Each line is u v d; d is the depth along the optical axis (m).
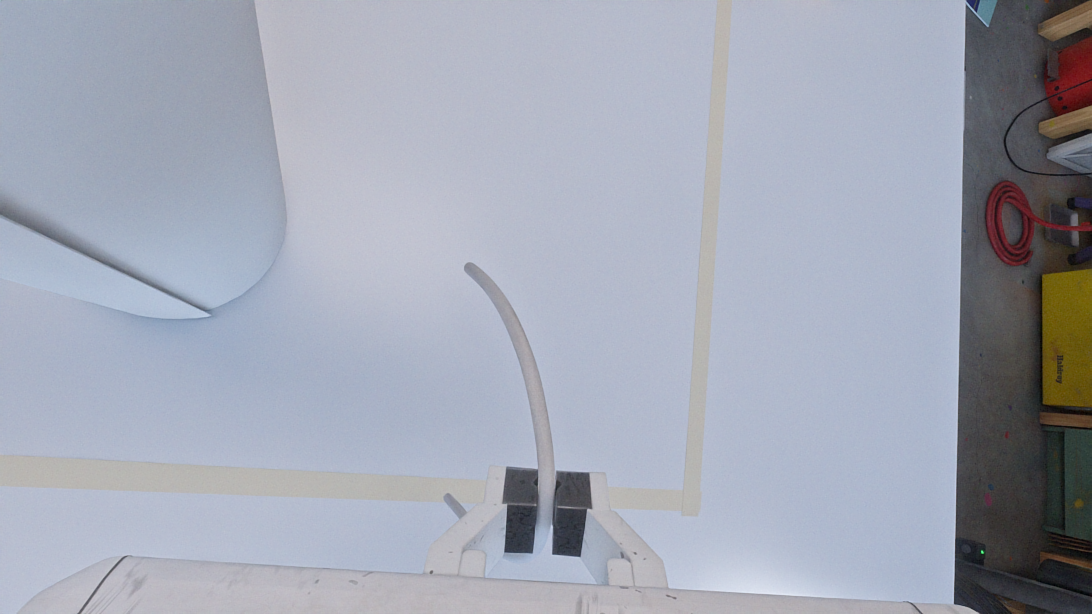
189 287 0.215
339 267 0.313
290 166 0.308
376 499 0.310
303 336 0.303
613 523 0.149
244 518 0.286
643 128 0.397
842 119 0.472
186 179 0.128
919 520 0.466
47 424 0.260
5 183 0.088
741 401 0.409
